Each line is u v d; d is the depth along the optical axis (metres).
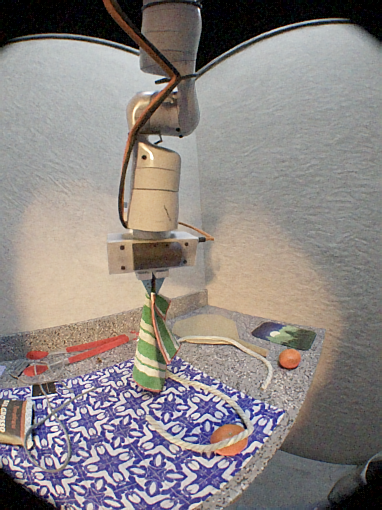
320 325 0.439
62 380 0.248
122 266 0.211
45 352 0.311
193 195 0.766
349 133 0.287
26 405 0.123
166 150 0.181
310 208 0.448
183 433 0.171
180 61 0.102
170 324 0.605
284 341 0.407
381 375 0.229
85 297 0.450
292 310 0.517
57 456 0.066
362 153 0.277
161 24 0.053
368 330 0.308
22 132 0.248
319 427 0.354
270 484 0.236
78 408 0.186
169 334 0.288
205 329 0.537
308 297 0.474
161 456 0.125
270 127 0.489
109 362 0.357
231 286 0.709
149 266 0.217
